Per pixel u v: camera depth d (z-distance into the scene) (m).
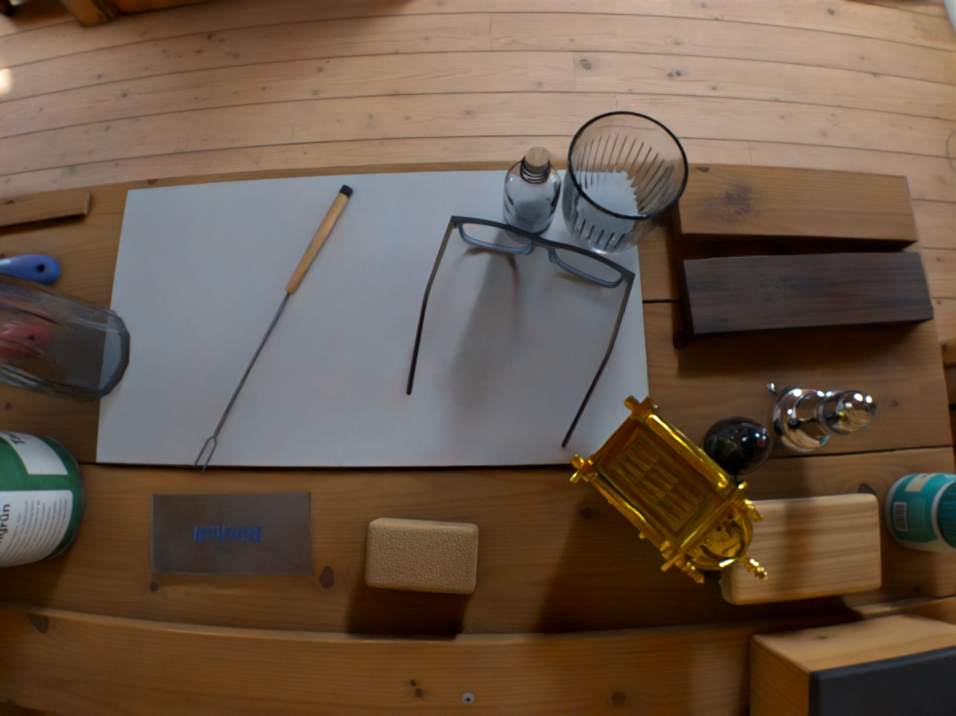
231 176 0.456
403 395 0.417
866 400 0.313
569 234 0.440
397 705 0.360
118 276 0.437
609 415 0.414
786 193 0.431
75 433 0.416
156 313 0.431
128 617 0.389
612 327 0.426
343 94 1.459
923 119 1.451
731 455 0.354
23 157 1.444
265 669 0.365
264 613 0.391
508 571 0.397
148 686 0.361
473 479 0.409
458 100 1.452
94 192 0.456
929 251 1.371
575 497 0.406
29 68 1.507
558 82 1.461
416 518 0.404
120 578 0.395
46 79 1.496
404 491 0.408
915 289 0.416
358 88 1.462
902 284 0.417
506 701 0.361
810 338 0.427
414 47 1.486
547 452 0.409
